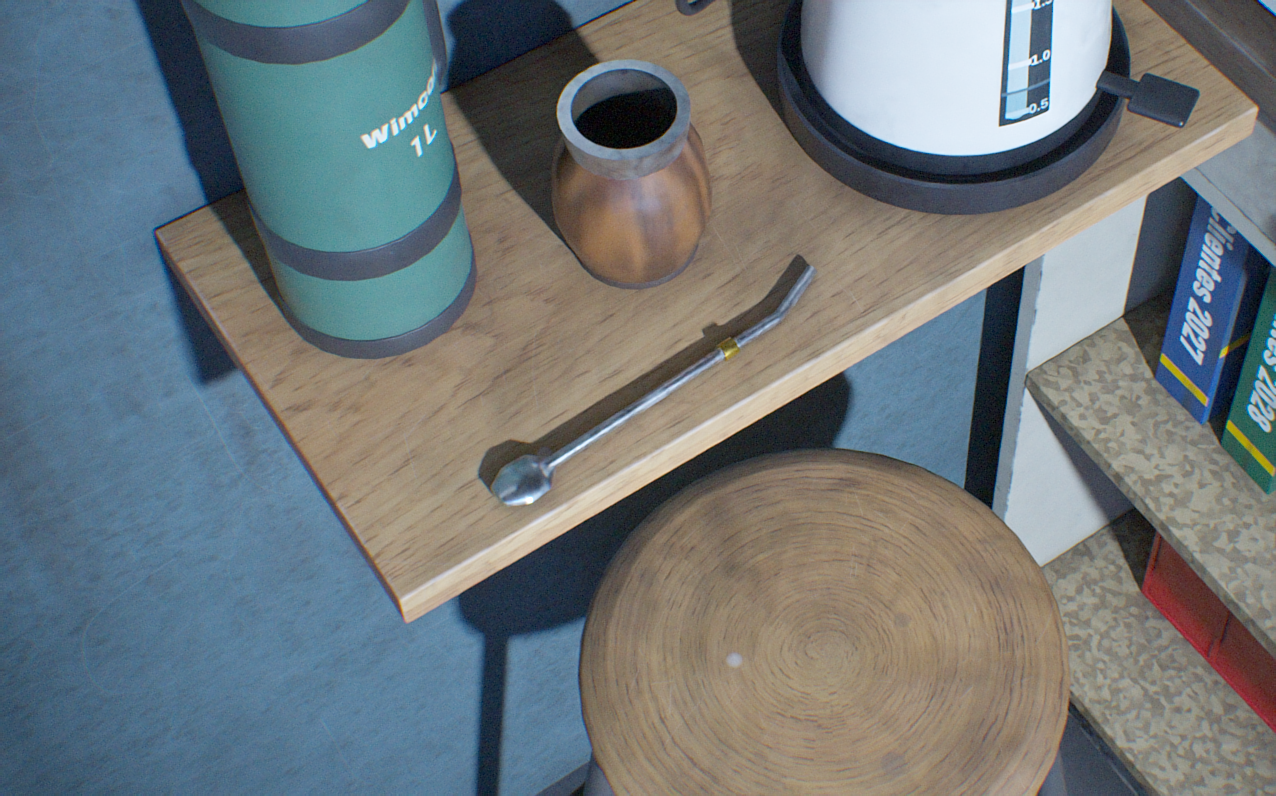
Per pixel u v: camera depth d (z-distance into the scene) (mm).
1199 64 1128
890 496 1356
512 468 968
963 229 1062
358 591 1394
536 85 1118
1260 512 1536
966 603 1311
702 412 997
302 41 845
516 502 961
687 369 1004
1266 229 1240
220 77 881
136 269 1074
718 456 1558
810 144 1079
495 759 1673
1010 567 1326
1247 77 1144
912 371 1650
